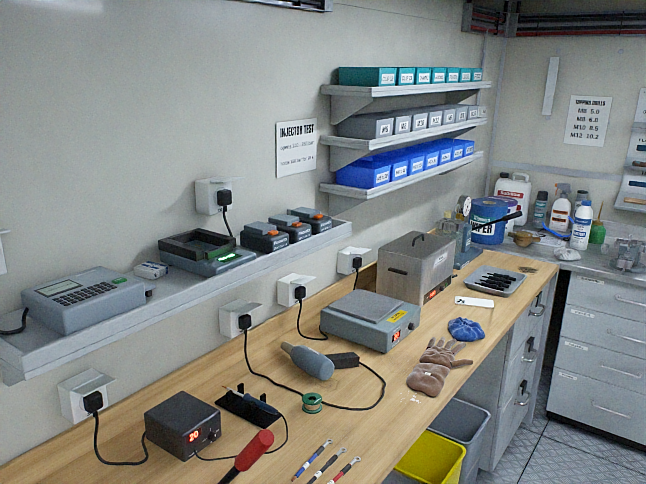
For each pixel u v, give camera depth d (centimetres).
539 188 309.3
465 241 254.1
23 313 100.1
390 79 173.4
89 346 93.5
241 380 154.7
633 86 269.9
